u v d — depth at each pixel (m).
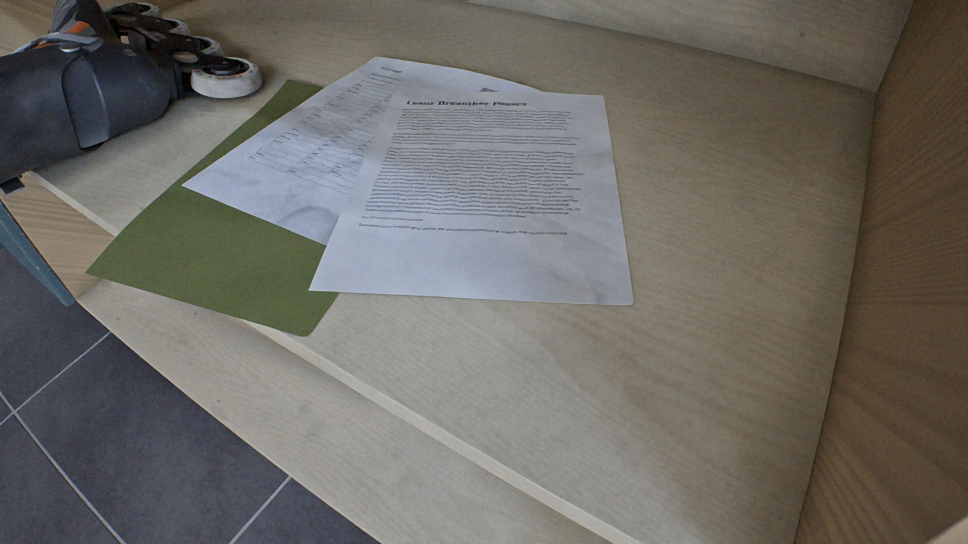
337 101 0.550
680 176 0.437
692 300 0.343
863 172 0.433
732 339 0.320
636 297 0.347
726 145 0.467
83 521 0.709
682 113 0.508
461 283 0.361
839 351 0.306
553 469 0.269
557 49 0.621
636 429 0.282
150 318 0.828
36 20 0.666
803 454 0.265
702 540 0.239
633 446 0.275
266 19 0.746
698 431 0.279
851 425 0.230
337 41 0.669
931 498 0.133
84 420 0.830
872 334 0.255
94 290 0.878
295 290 0.364
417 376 0.311
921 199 0.253
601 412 0.290
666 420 0.284
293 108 0.546
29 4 0.650
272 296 0.361
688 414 0.286
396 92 0.558
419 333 0.334
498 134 0.491
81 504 0.727
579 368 0.310
